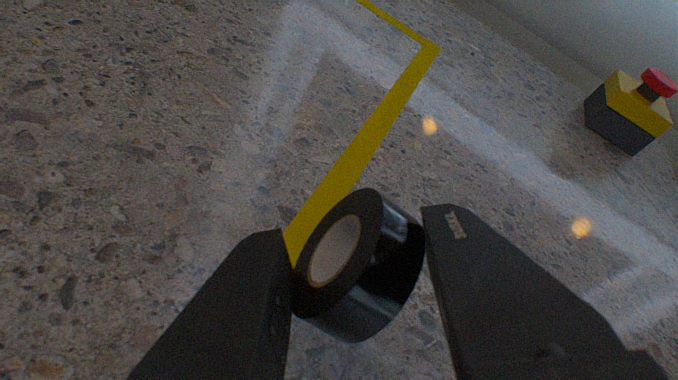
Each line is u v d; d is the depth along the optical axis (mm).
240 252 156
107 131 245
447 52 502
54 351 171
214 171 258
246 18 373
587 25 644
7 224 193
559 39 668
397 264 142
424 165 348
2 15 265
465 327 110
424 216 153
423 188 330
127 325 188
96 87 261
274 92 327
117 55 284
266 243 157
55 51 265
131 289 198
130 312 192
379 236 140
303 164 293
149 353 123
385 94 390
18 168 211
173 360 119
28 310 176
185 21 336
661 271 398
